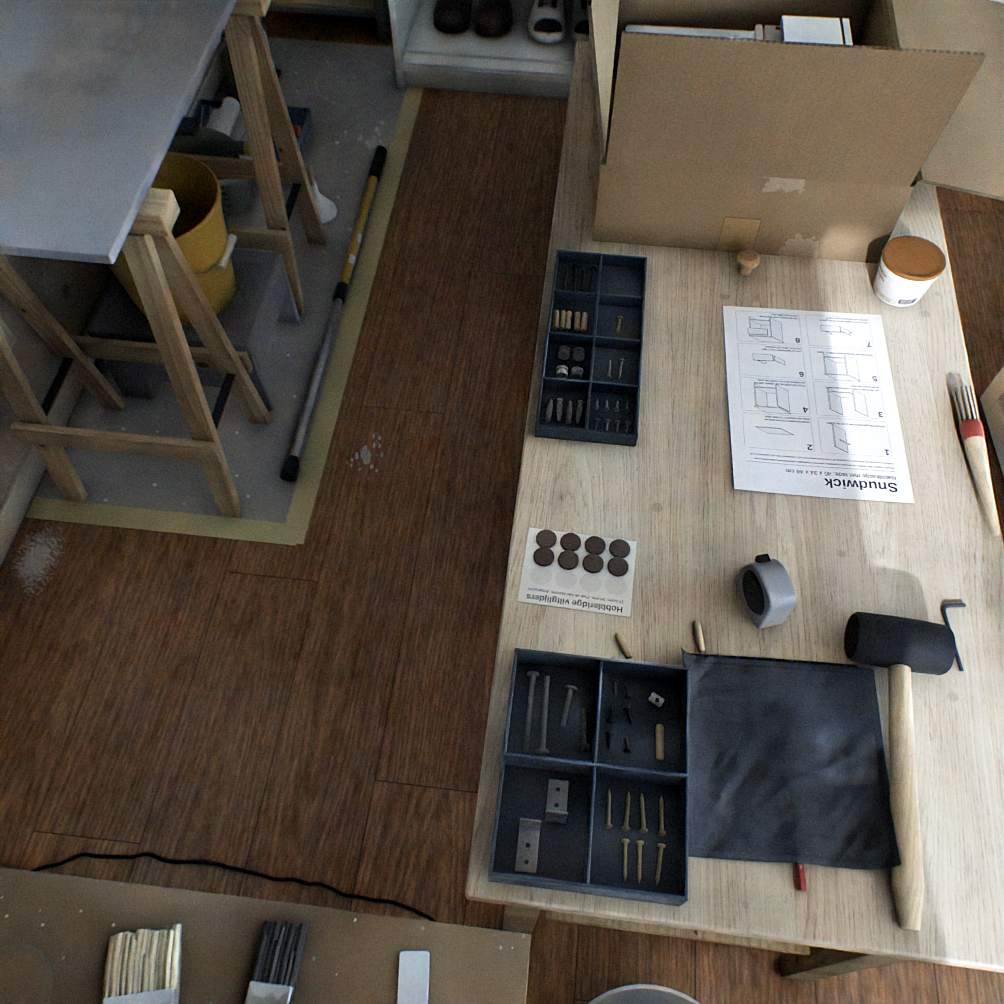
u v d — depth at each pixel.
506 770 0.890
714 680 0.940
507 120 2.584
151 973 0.780
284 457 1.981
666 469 1.079
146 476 1.955
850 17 1.432
